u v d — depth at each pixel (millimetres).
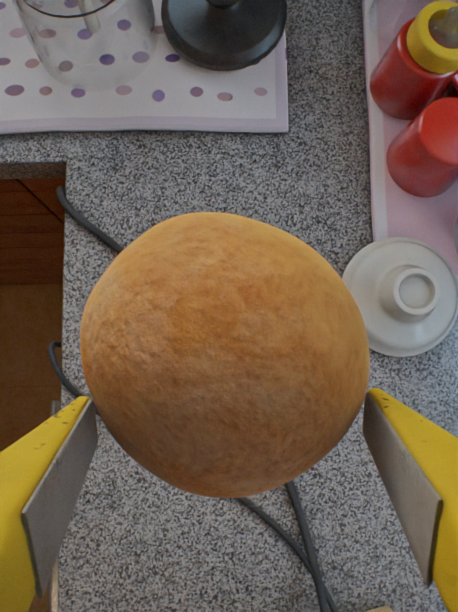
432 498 105
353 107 510
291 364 122
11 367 1319
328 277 135
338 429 135
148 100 500
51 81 503
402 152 462
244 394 122
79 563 447
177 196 495
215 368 121
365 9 519
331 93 512
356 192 497
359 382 139
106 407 141
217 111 499
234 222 139
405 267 440
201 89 502
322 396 126
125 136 502
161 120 495
